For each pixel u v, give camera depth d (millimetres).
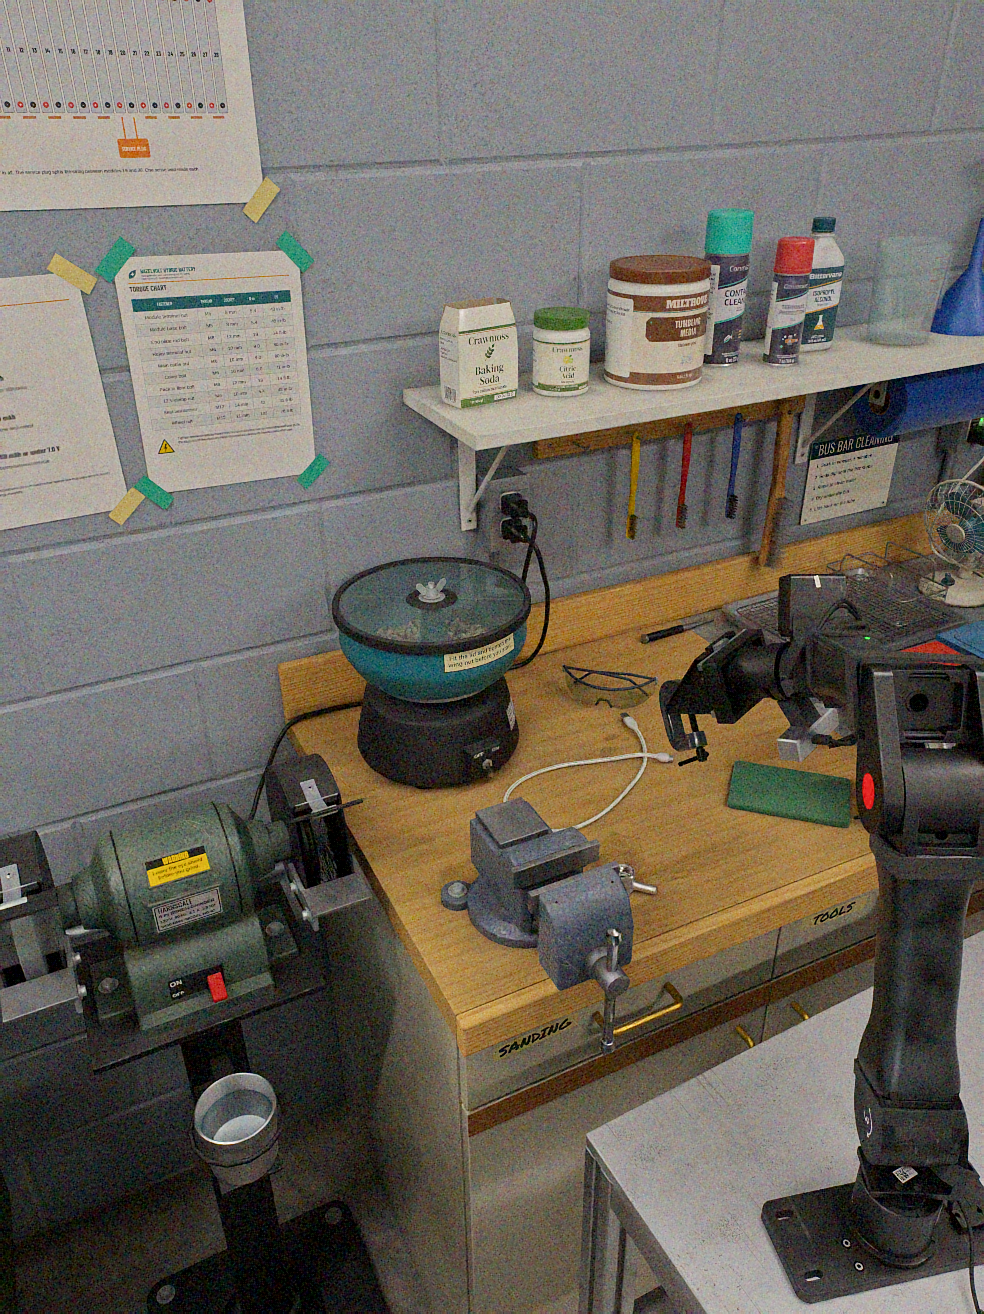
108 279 1163
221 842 1118
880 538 1906
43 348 1166
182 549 1343
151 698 1420
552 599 1647
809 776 1356
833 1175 873
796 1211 836
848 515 1875
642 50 1320
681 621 1765
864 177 1558
